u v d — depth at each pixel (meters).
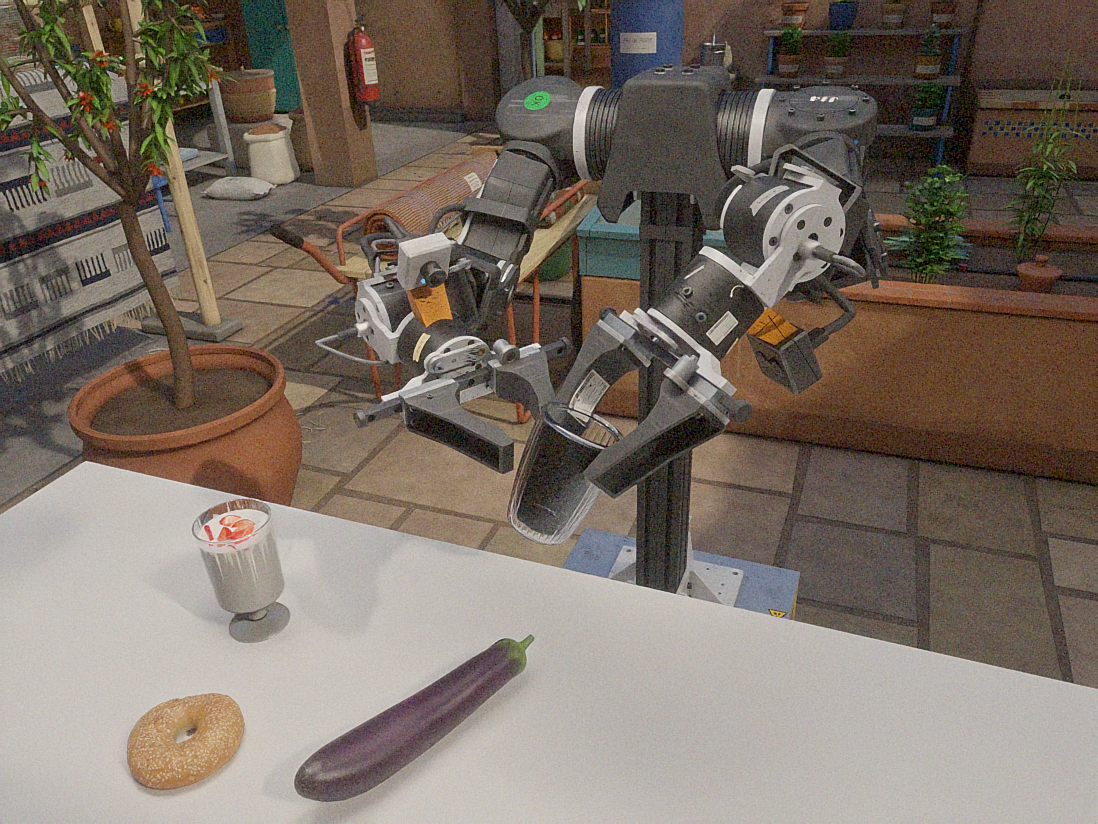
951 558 2.095
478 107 7.438
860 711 0.692
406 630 0.796
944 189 2.340
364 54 5.222
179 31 1.588
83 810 0.642
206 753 0.655
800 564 2.100
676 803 0.626
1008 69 5.223
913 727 0.676
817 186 0.505
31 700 0.740
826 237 0.514
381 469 2.565
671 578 1.202
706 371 0.505
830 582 2.038
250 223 4.958
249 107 6.080
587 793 0.637
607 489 0.522
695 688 0.721
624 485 0.525
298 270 4.196
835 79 5.191
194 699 0.704
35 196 2.600
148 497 1.011
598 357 0.578
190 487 1.026
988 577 2.029
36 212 2.611
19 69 2.847
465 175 2.945
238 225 4.932
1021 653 1.816
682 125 0.878
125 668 0.769
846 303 0.581
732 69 5.779
